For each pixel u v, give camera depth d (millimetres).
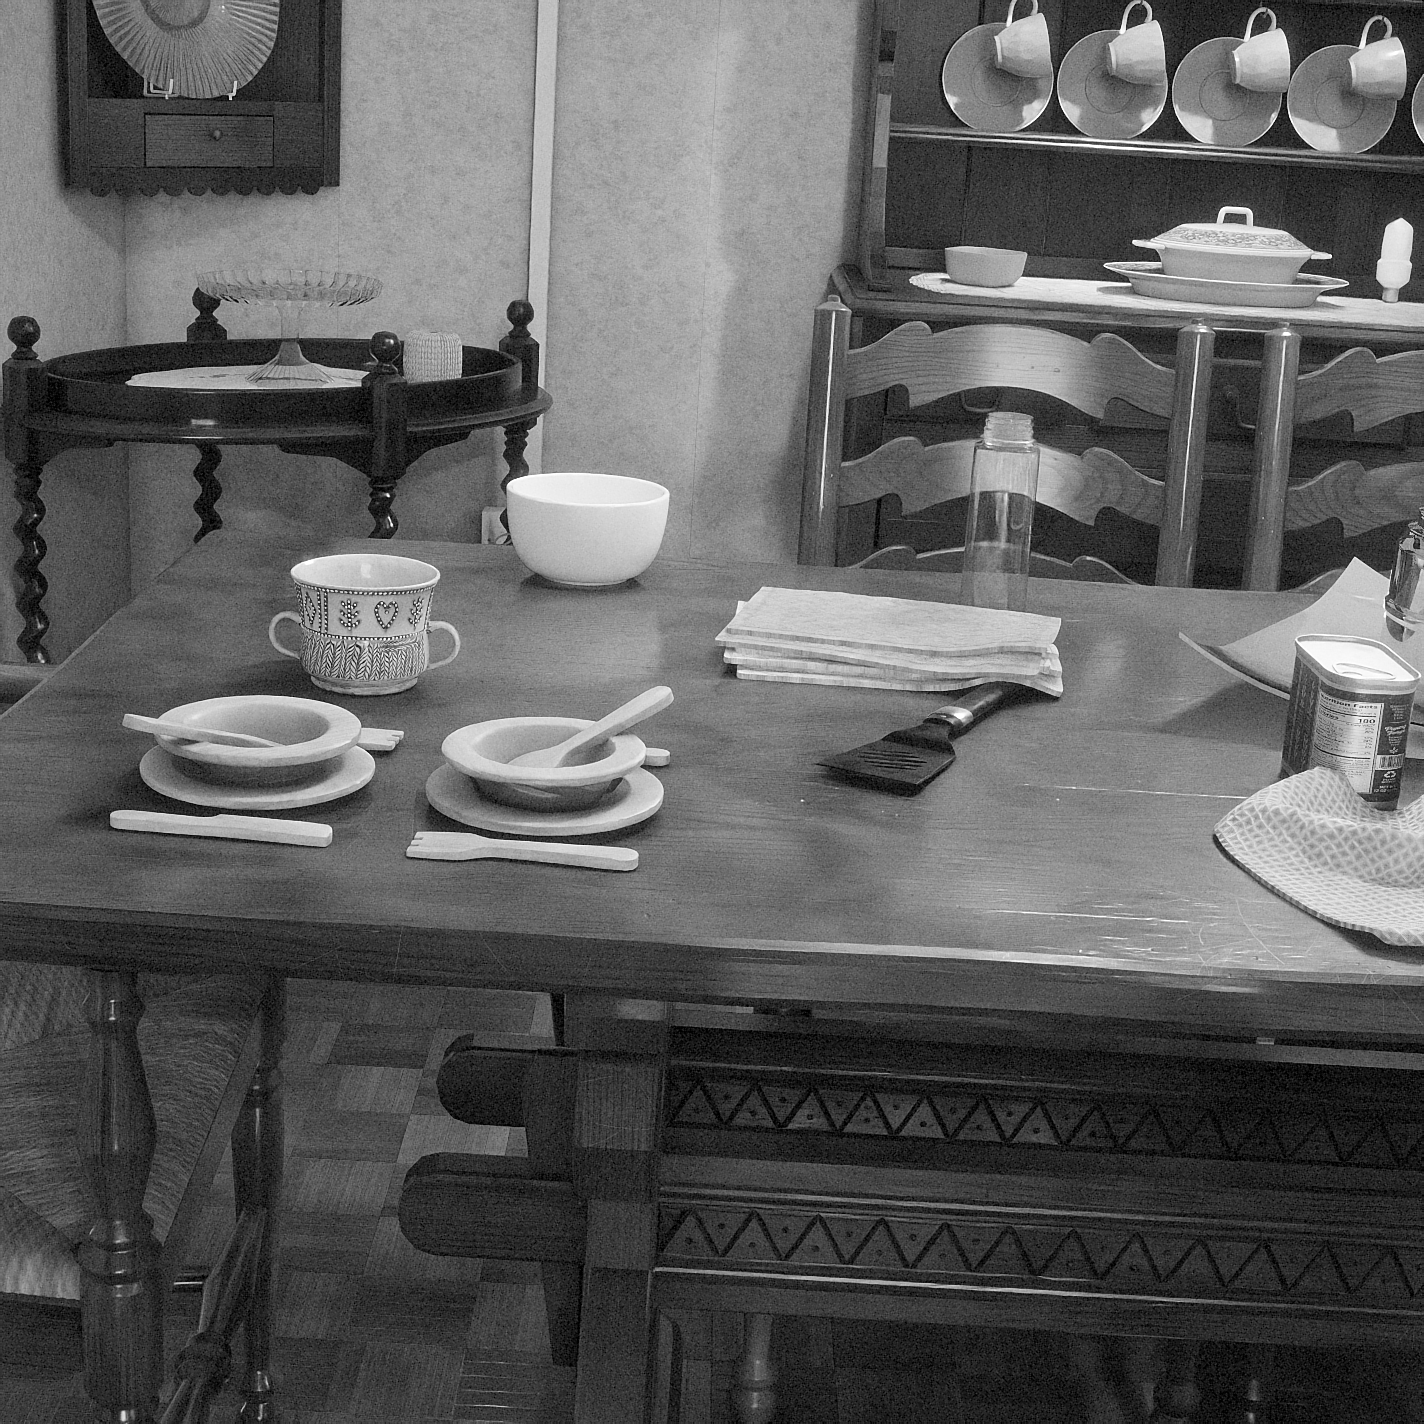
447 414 2765
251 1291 1724
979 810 1290
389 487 2688
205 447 3052
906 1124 1657
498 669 1517
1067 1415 2021
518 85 3134
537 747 1281
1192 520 2120
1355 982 1081
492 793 1226
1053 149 2991
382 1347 2065
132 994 1274
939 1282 1482
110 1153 1282
